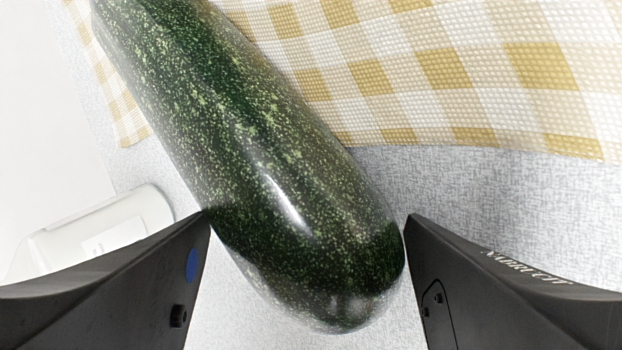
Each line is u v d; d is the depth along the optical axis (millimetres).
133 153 277
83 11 246
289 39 155
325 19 142
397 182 149
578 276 121
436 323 115
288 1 148
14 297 56
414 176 144
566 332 61
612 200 108
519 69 110
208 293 286
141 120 251
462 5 112
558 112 108
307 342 229
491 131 120
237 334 281
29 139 383
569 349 60
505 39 109
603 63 98
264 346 263
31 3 375
